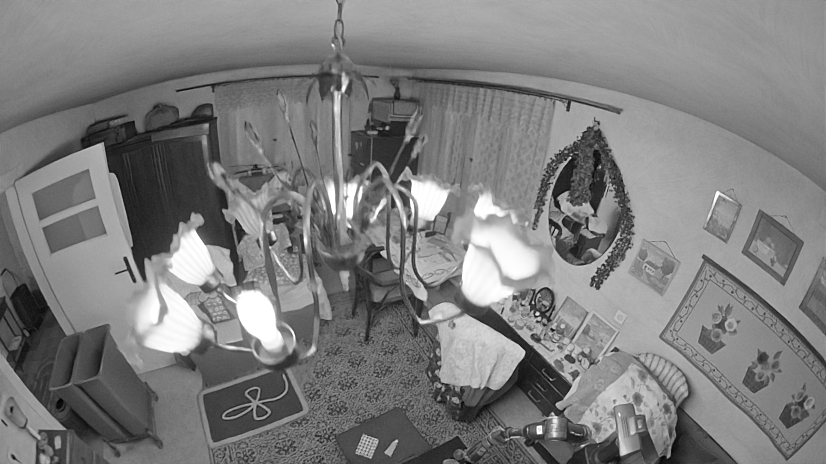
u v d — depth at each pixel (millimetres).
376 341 2679
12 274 1183
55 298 1077
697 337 1204
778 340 671
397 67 3176
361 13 730
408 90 3528
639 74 765
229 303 2043
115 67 674
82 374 917
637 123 1375
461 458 1241
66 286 1124
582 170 1755
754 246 840
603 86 1402
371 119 3399
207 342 383
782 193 631
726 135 881
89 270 1255
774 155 620
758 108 349
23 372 941
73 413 960
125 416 1117
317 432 1830
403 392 2230
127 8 251
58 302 1108
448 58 1808
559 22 545
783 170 597
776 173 644
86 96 1007
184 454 1380
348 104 3412
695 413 1161
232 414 1787
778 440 478
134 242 2134
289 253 2675
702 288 1171
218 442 1555
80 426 992
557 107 1870
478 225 434
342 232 537
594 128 1659
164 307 290
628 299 1669
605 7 355
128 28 355
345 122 3479
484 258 380
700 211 1139
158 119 1990
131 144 1734
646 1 256
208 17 527
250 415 1822
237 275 3008
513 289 341
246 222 683
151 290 351
